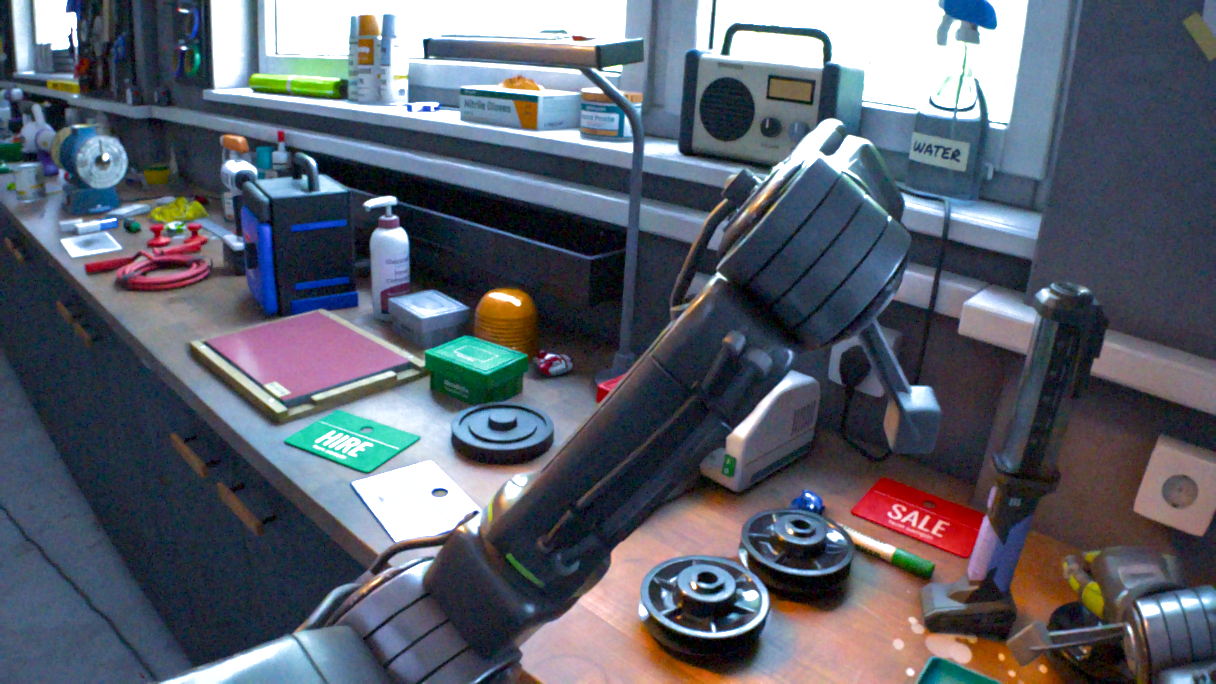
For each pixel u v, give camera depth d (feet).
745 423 3.022
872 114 3.621
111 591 6.477
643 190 4.108
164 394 4.170
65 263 5.435
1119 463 2.640
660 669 2.183
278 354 3.900
